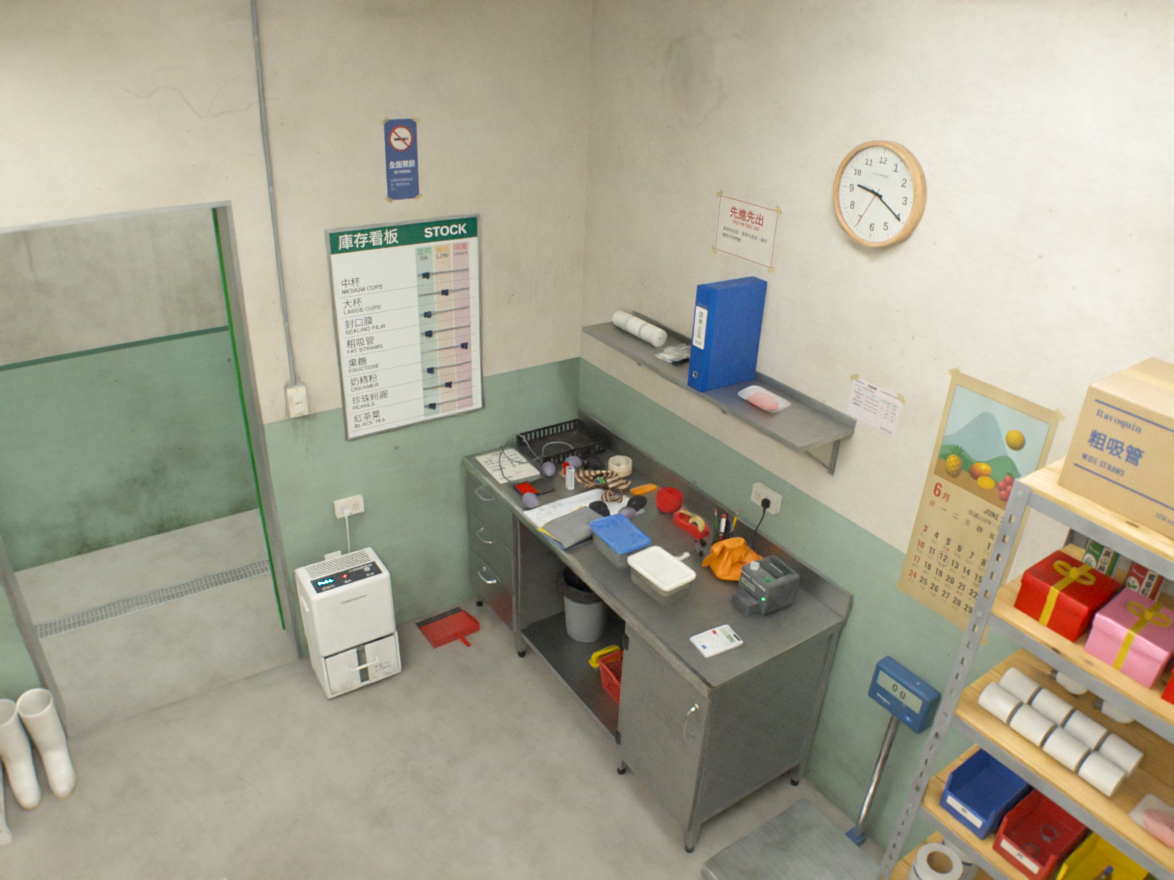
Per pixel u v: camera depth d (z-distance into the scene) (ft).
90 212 8.137
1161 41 5.204
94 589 13.069
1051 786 5.651
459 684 11.707
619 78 10.352
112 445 13.503
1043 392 6.627
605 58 10.492
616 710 10.664
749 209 9.001
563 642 11.814
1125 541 4.858
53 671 11.315
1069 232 6.128
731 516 10.365
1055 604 5.539
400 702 11.325
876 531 8.526
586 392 12.817
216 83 8.343
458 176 10.393
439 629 12.737
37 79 7.361
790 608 9.213
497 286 11.391
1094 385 5.023
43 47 7.277
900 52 6.974
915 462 7.910
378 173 9.782
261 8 8.283
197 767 10.042
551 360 12.453
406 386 11.155
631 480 11.659
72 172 7.885
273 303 9.688
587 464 11.638
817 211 8.214
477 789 10.068
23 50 7.187
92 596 12.905
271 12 8.357
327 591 10.498
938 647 8.148
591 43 10.663
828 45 7.592
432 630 12.706
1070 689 6.416
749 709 8.766
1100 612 5.276
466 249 10.839
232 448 14.804
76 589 13.032
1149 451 4.800
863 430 8.375
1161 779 5.639
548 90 10.607
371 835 9.364
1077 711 5.999
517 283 11.557
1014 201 6.450
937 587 8.002
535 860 9.200
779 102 8.275
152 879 8.568
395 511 11.926
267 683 11.477
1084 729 5.869
